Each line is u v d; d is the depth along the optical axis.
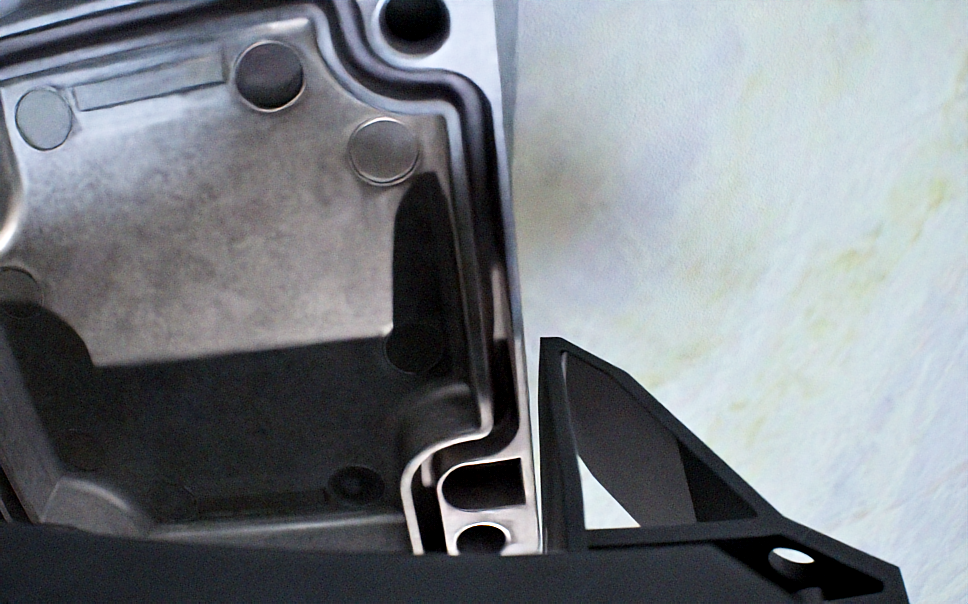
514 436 0.103
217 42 0.085
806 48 0.132
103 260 0.095
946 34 0.133
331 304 0.102
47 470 0.108
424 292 0.102
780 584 0.092
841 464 0.180
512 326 0.095
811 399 0.169
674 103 0.135
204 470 0.112
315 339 0.104
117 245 0.095
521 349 0.097
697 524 0.089
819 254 0.152
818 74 0.135
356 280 0.100
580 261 0.147
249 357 0.104
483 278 0.096
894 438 0.178
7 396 0.100
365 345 0.105
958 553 0.206
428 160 0.094
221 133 0.090
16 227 0.092
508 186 0.087
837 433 0.175
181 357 0.103
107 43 0.075
